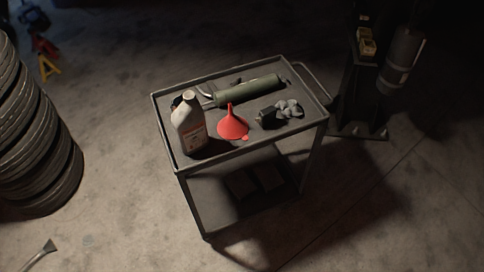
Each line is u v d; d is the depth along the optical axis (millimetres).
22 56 2818
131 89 2413
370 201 1791
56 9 3407
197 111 912
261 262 1593
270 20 2977
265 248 1641
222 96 1133
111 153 2037
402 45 1388
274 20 2977
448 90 2379
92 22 3109
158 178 1917
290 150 2032
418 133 2098
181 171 978
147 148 2059
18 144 1313
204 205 1624
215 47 2713
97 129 2168
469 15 3257
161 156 2018
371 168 1932
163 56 2658
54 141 1597
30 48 2897
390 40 1565
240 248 1644
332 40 2772
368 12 1320
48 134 1489
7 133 1226
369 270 1535
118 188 1873
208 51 2680
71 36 2965
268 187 1617
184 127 922
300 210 1774
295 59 2596
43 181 1559
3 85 1154
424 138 2069
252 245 1653
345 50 2680
